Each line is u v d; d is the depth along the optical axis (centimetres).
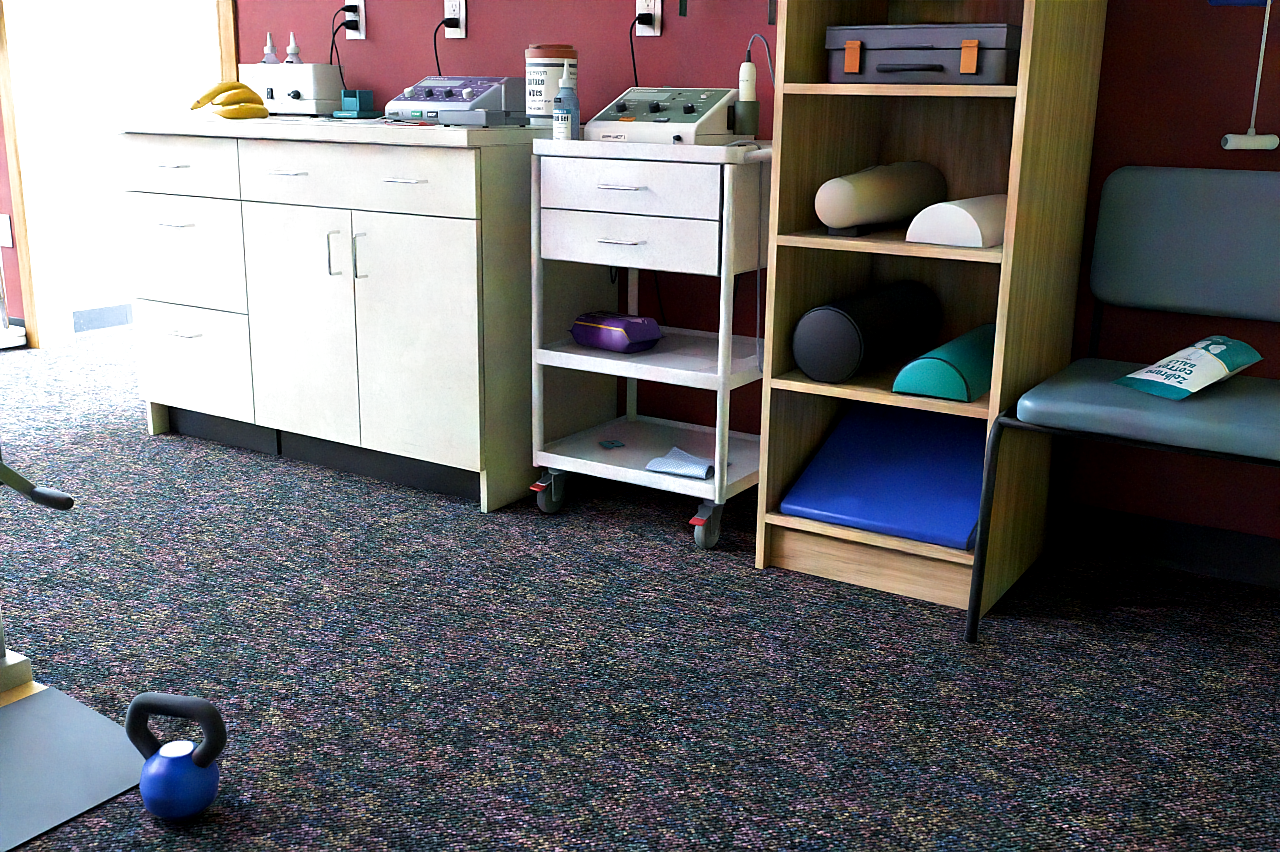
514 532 278.0
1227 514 256.2
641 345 285.1
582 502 299.2
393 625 228.6
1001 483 234.3
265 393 319.5
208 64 519.7
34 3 441.4
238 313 319.7
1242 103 239.6
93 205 484.9
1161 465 261.1
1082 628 232.3
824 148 253.9
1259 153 239.8
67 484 306.1
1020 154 214.3
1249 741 192.1
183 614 231.8
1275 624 235.6
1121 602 244.8
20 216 452.0
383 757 183.2
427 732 190.6
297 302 306.5
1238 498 254.5
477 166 269.9
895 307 257.2
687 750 186.7
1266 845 165.2
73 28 467.3
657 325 288.9
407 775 178.5
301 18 362.4
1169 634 230.4
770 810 171.3
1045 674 213.4
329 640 221.9
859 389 240.5
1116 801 175.0
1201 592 250.5
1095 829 168.1
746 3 288.9
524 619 232.1
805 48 240.0
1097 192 256.8
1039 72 216.0
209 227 317.8
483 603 239.1
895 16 270.5
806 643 224.0
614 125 270.1
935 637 227.4
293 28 364.8
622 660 216.0
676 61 301.4
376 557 261.7
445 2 333.3
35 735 182.4
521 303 289.9
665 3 299.8
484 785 176.3
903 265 281.0
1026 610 240.1
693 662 215.7
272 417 319.9
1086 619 236.4
